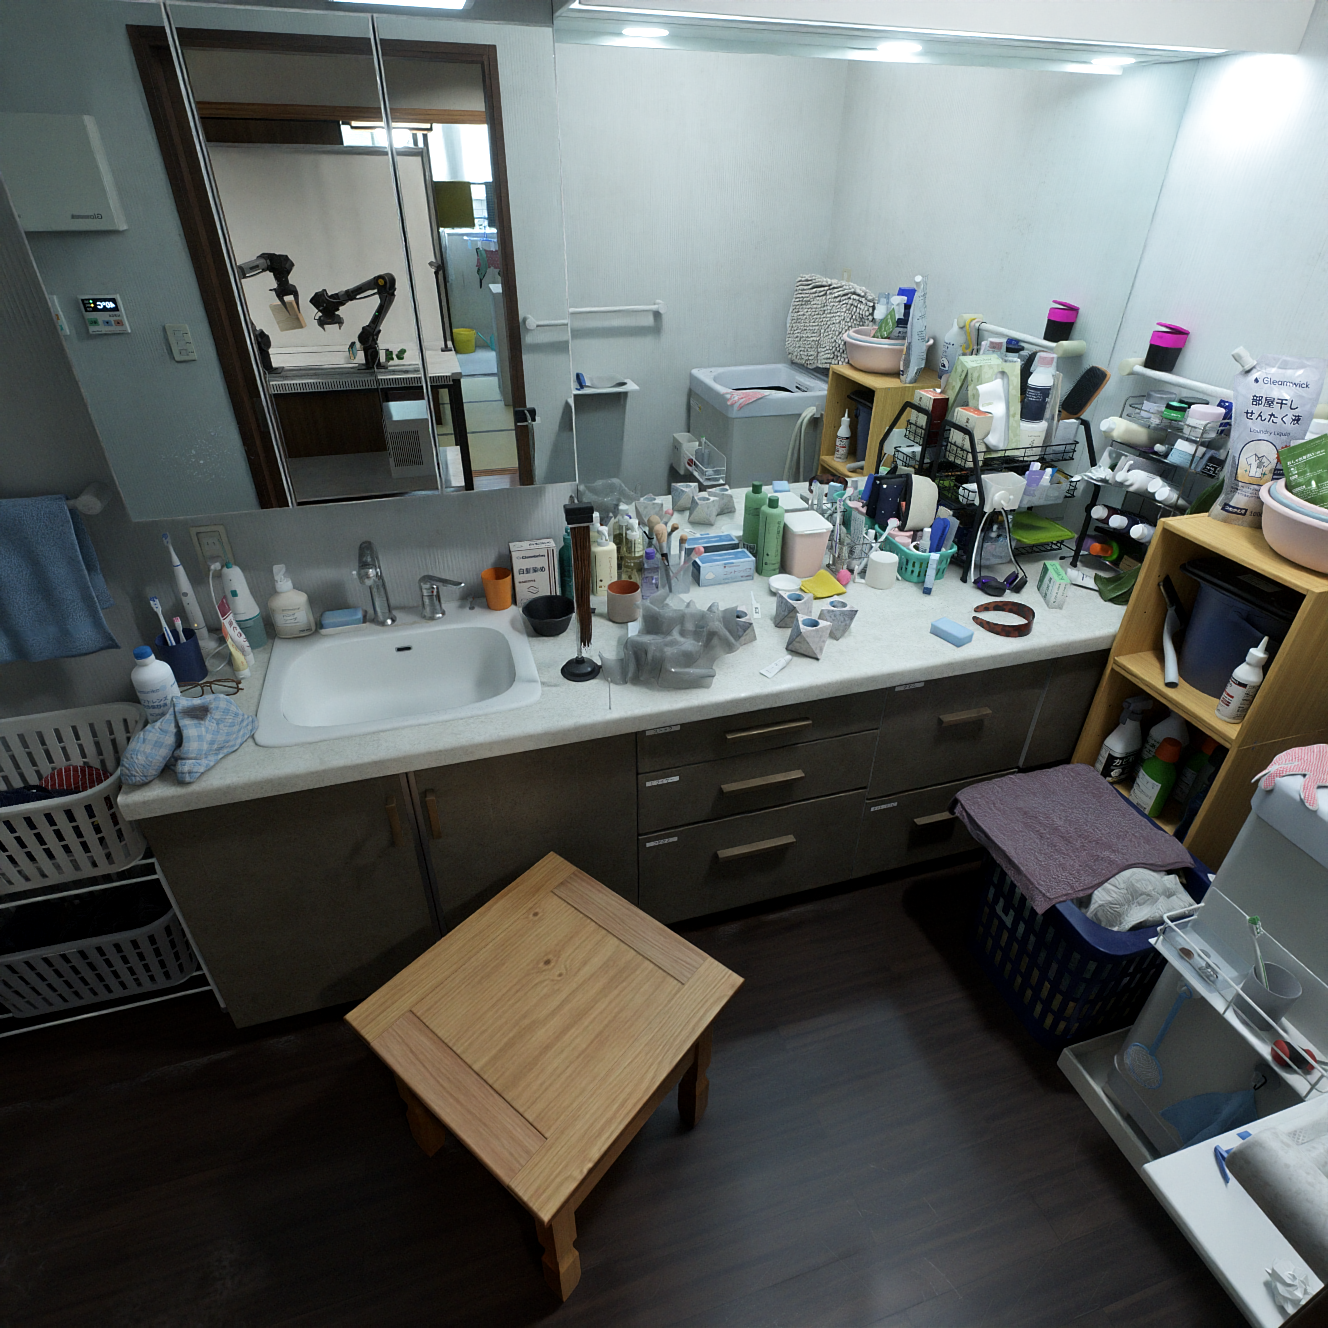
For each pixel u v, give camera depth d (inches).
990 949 75.40
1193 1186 29.56
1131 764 77.93
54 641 64.21
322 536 69.73
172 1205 59.02
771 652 69.38
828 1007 73.71
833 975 76.64
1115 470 76.08
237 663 63.59
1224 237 71.20
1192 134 72.63
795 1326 53.42
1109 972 63.58
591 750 63.64
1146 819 70.33
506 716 60.81
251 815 57.30
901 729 73.43
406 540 72.17
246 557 68.72
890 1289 55.26
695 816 71.22
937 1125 64.77
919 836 82.92
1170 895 62.53
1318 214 63.68
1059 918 62.31
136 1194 59.61
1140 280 79.96
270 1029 71.04
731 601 77.37
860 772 74.85
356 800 59.35
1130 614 70.61
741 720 66.83
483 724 59.91
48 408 58.88
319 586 71.97
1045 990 70.19
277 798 57.21
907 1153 62.90
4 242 53.33
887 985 75.79
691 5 49.84
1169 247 76.42
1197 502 73.20
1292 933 48.05
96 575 64.44
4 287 54.54
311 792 57.81
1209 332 73.83
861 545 81.21
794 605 70.96
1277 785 47.44
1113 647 72.82
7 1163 61.30
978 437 78.11
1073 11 56.70
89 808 64.32
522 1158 45.71
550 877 63.68
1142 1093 61.69
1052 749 81.34
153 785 53.57
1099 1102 64.80
